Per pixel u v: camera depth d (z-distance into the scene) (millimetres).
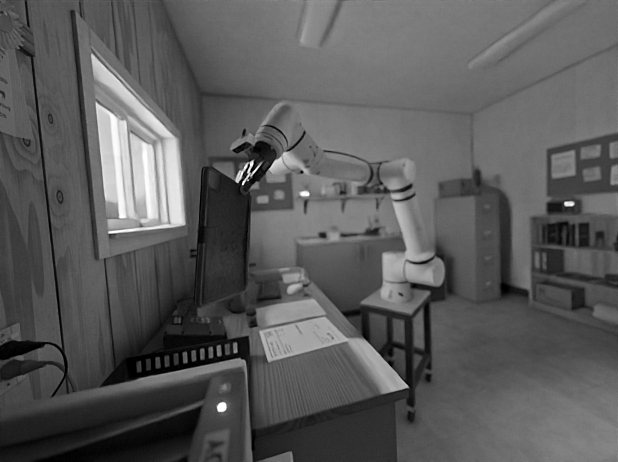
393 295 1479
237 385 326
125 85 997
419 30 1894
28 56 555
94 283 728
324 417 546
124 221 1097
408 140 3380
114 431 280
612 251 2123
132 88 1029
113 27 931
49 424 303
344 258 2654
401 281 1479
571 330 2216
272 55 2100
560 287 2532
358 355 747
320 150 833
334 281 2632
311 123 3008
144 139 1454
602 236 2293
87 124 724
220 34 1830
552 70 2572
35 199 549
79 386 643
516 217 3117
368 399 575
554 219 2708
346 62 2252
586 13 1809
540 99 2782
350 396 583
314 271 2568
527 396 1486
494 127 3321
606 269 2331
